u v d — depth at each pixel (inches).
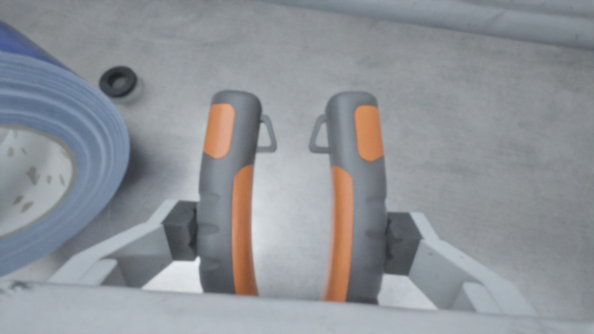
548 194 7.59
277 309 2.08
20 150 6.96
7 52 4.27
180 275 7.17
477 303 2.48
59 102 5.31
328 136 3.85
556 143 8.12
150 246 3.39
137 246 3.23
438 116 8.58
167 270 7.23
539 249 7.09
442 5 9.55
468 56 9.37
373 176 3.44
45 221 6.55
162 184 8.10
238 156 3.51
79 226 7.53
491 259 7.04
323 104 8.89
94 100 5.87
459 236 7.27
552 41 9.77
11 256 6.32
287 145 8.41
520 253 7.07
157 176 8.20
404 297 6.80
